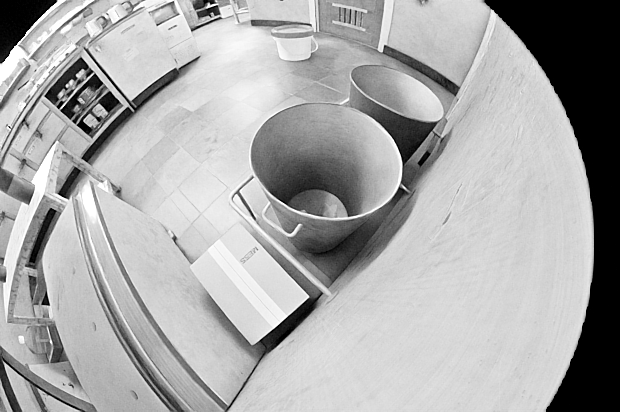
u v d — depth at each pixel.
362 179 0.508
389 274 0.209
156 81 1.160
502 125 0.073
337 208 0.702
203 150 0.919
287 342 0.431
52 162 0.407
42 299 0.603
